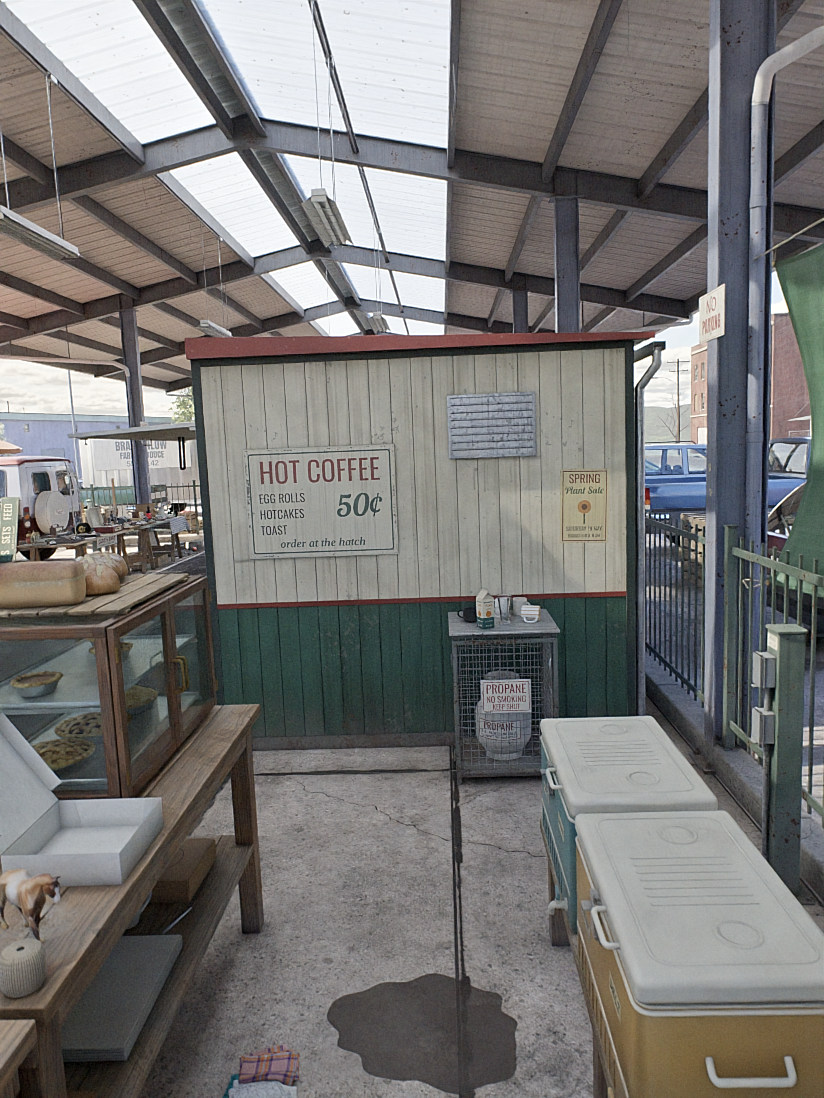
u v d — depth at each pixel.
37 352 16.539
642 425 4.277
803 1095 1.365
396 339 4.164
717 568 4.005
